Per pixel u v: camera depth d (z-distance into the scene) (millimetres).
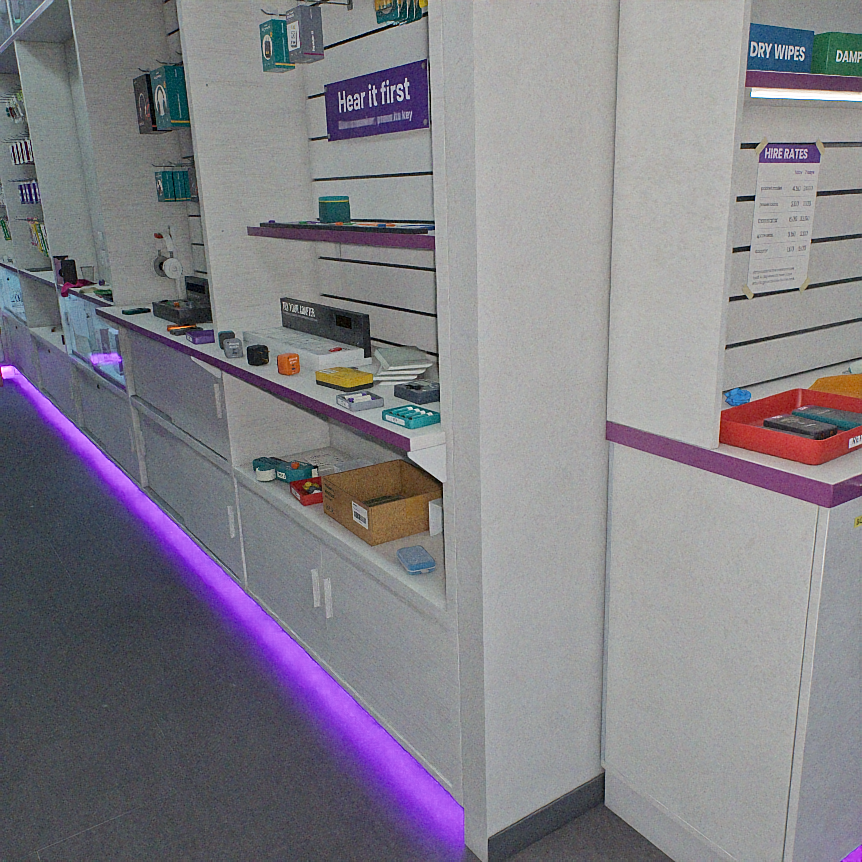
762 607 1397
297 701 2276
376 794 1918
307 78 2414
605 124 1445
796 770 1406
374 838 1790
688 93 1319
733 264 1690
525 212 1388
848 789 1515
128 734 2165
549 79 1356
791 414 1548
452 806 1873
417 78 1946
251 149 2394
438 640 1710
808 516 1292
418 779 1961
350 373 1882
